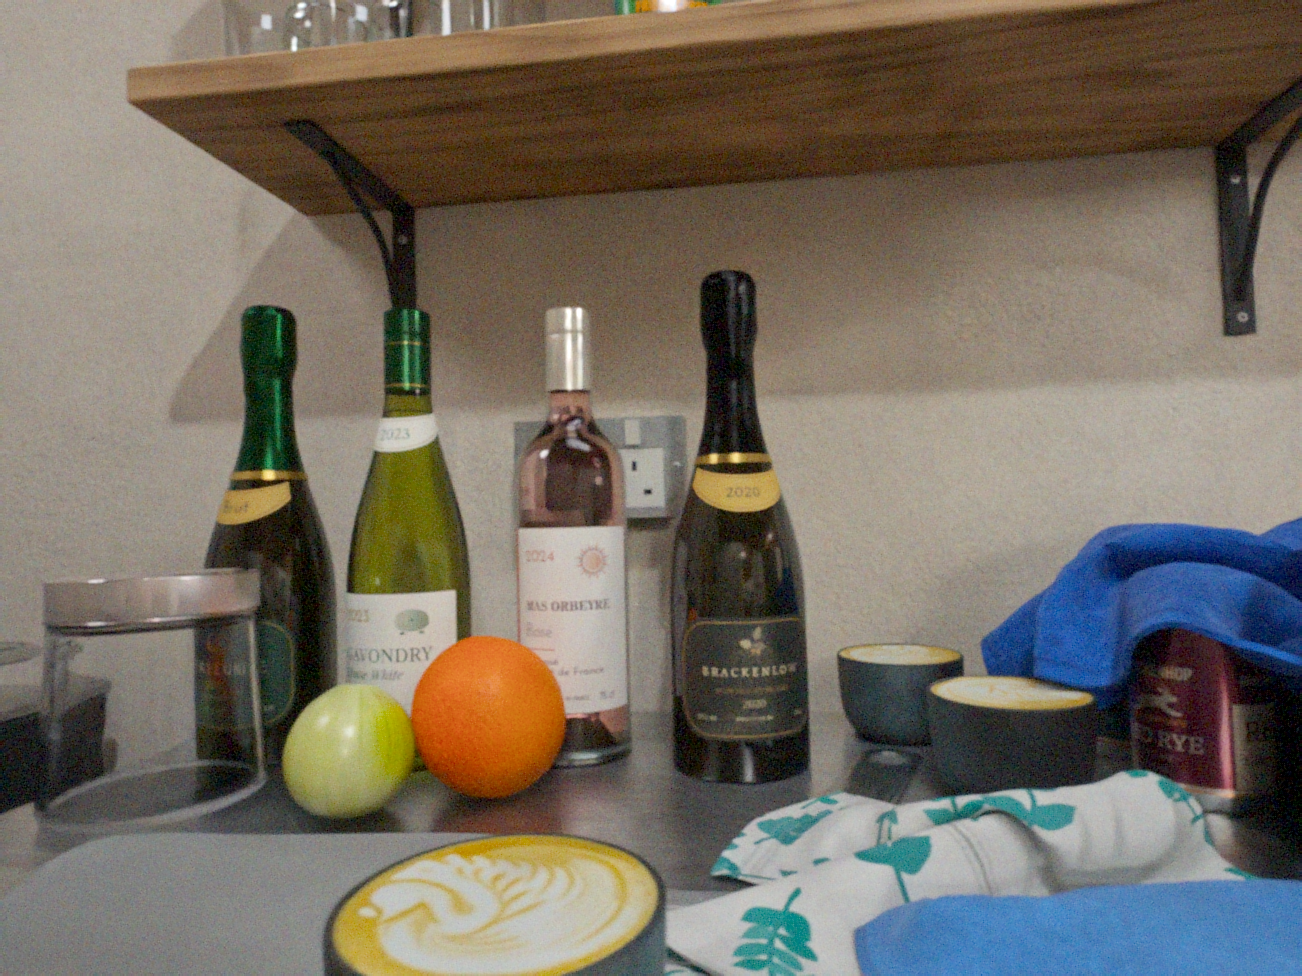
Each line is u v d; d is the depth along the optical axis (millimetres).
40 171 813
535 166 671
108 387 794
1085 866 308
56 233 808
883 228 700
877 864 303
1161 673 417
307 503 565
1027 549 674
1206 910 250
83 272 802
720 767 469
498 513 736
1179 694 410
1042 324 680
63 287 805
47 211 811
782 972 247
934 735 439
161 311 789
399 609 503
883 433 694
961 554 681
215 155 637
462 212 752
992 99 579
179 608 429
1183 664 409
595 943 186
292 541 545
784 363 707
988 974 246
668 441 671
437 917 200
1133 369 669
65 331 803
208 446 777
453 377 747
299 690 538
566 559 504
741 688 468
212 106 563
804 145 644
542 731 437
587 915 199
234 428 774
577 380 533
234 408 775
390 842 376
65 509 795
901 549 688
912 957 256
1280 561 432
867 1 490
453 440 745
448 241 753
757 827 386
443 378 748
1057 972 242
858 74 541
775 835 380
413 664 503
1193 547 450
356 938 191
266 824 424
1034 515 675
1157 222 671
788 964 255
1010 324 683
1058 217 681
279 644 531
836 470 698
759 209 715
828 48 510
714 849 378
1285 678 413
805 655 493
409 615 504
